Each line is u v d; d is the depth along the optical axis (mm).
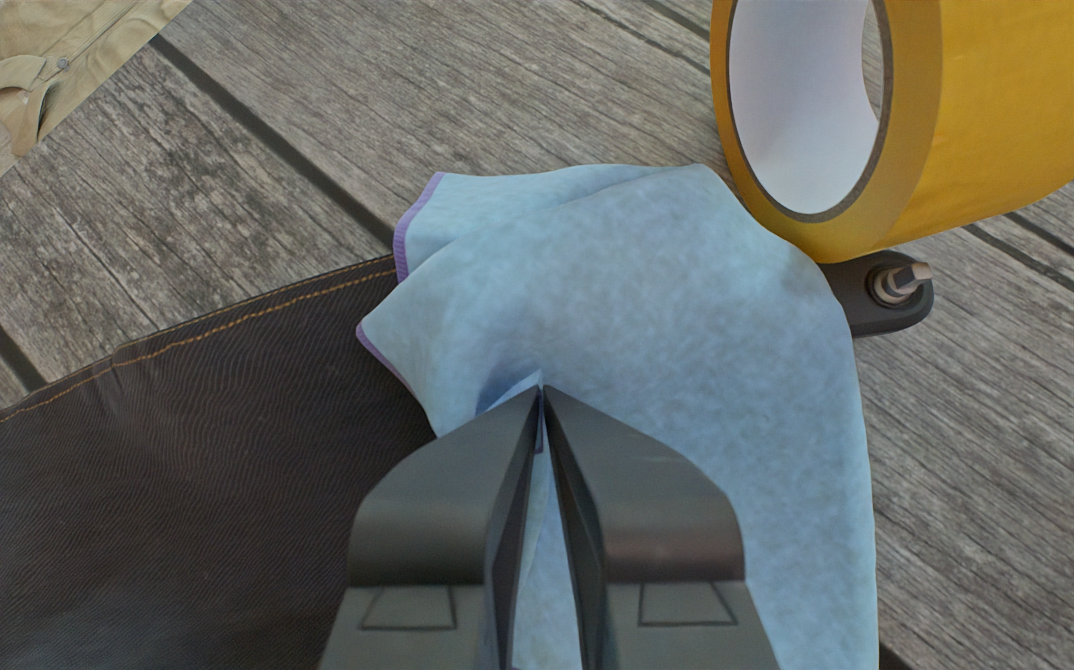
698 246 147
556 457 123
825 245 155
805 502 159
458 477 80
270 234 220
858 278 163
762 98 186
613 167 181
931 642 160
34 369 216
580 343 141
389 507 71
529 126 219
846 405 154
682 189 153
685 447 164
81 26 521
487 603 70
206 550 187
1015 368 176
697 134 210
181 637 170
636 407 159
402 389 170
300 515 186
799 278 153
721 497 71
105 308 220
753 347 150
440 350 129
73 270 226
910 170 114
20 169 242
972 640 159
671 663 58
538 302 132
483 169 216
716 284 147
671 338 149
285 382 167
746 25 171
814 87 186
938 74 100
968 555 164
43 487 200
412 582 68
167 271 221
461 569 68
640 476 79
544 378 152
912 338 182
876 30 212
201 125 237
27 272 228
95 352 215
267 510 186
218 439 173
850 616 156
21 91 513
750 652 59
